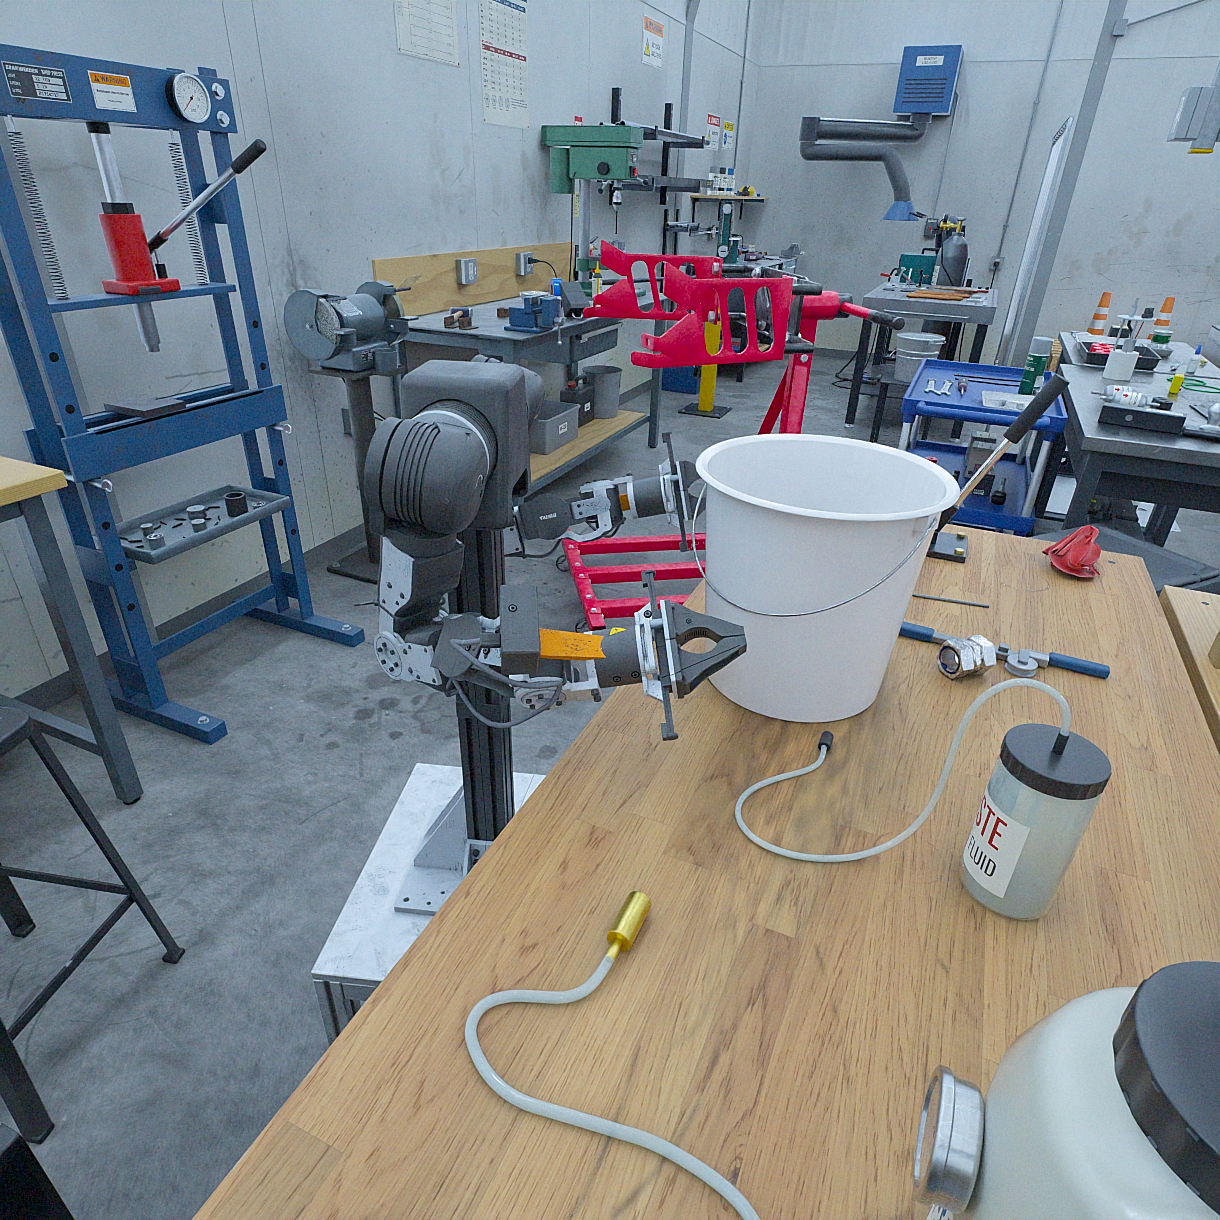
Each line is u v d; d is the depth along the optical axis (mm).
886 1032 555
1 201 1631
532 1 3723
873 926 635
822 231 7335
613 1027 552
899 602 819
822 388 6533
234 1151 1288
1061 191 6479
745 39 6509
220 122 2018
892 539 755
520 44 3710
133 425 1987
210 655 2611
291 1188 457
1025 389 2654
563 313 3645
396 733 2275
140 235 1928
